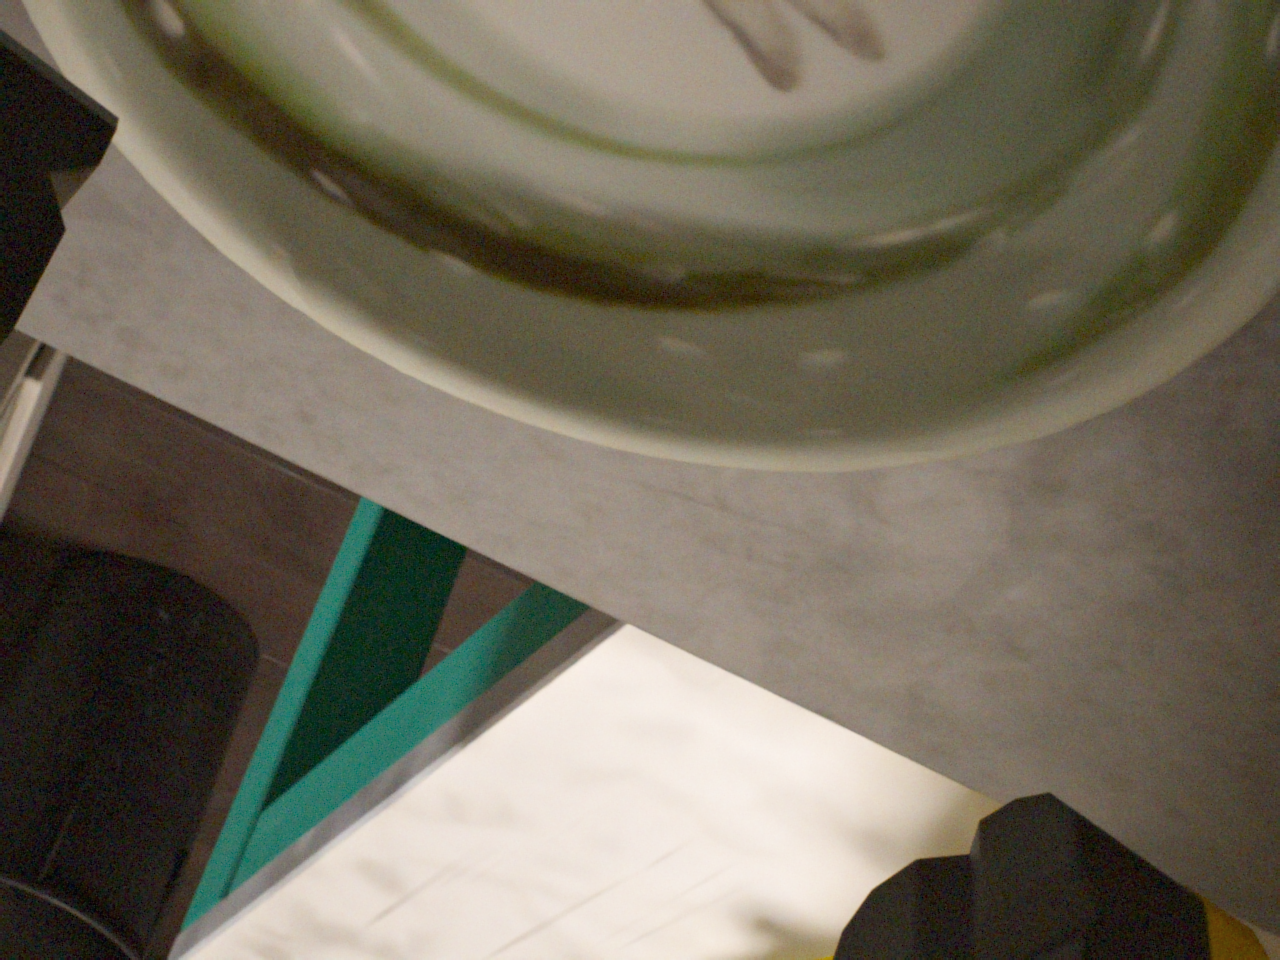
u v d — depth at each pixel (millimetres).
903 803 541
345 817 638
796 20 169
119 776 1832
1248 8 150
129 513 1898
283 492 1815
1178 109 160
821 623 243
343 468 244
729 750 542
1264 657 228
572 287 189
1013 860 115
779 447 185
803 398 184
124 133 175
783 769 543
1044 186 171
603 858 601
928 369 179
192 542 1908
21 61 90
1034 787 258
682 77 176
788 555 235
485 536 247
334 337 226
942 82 169
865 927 121
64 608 1926
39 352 1621
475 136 184
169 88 175
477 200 187
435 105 183
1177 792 251
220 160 179
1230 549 216
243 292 225
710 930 618
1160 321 164
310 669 784
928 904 119
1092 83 164
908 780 532
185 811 1884
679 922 619
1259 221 154
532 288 189
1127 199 166
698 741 543
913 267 180
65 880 1767
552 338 189
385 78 181
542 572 249
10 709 1857
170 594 1936
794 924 603
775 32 170
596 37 175
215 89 177
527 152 184
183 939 742
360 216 185
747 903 600
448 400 230
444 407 231
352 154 184
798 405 184
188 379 238
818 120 176
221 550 1906
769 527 232
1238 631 226
